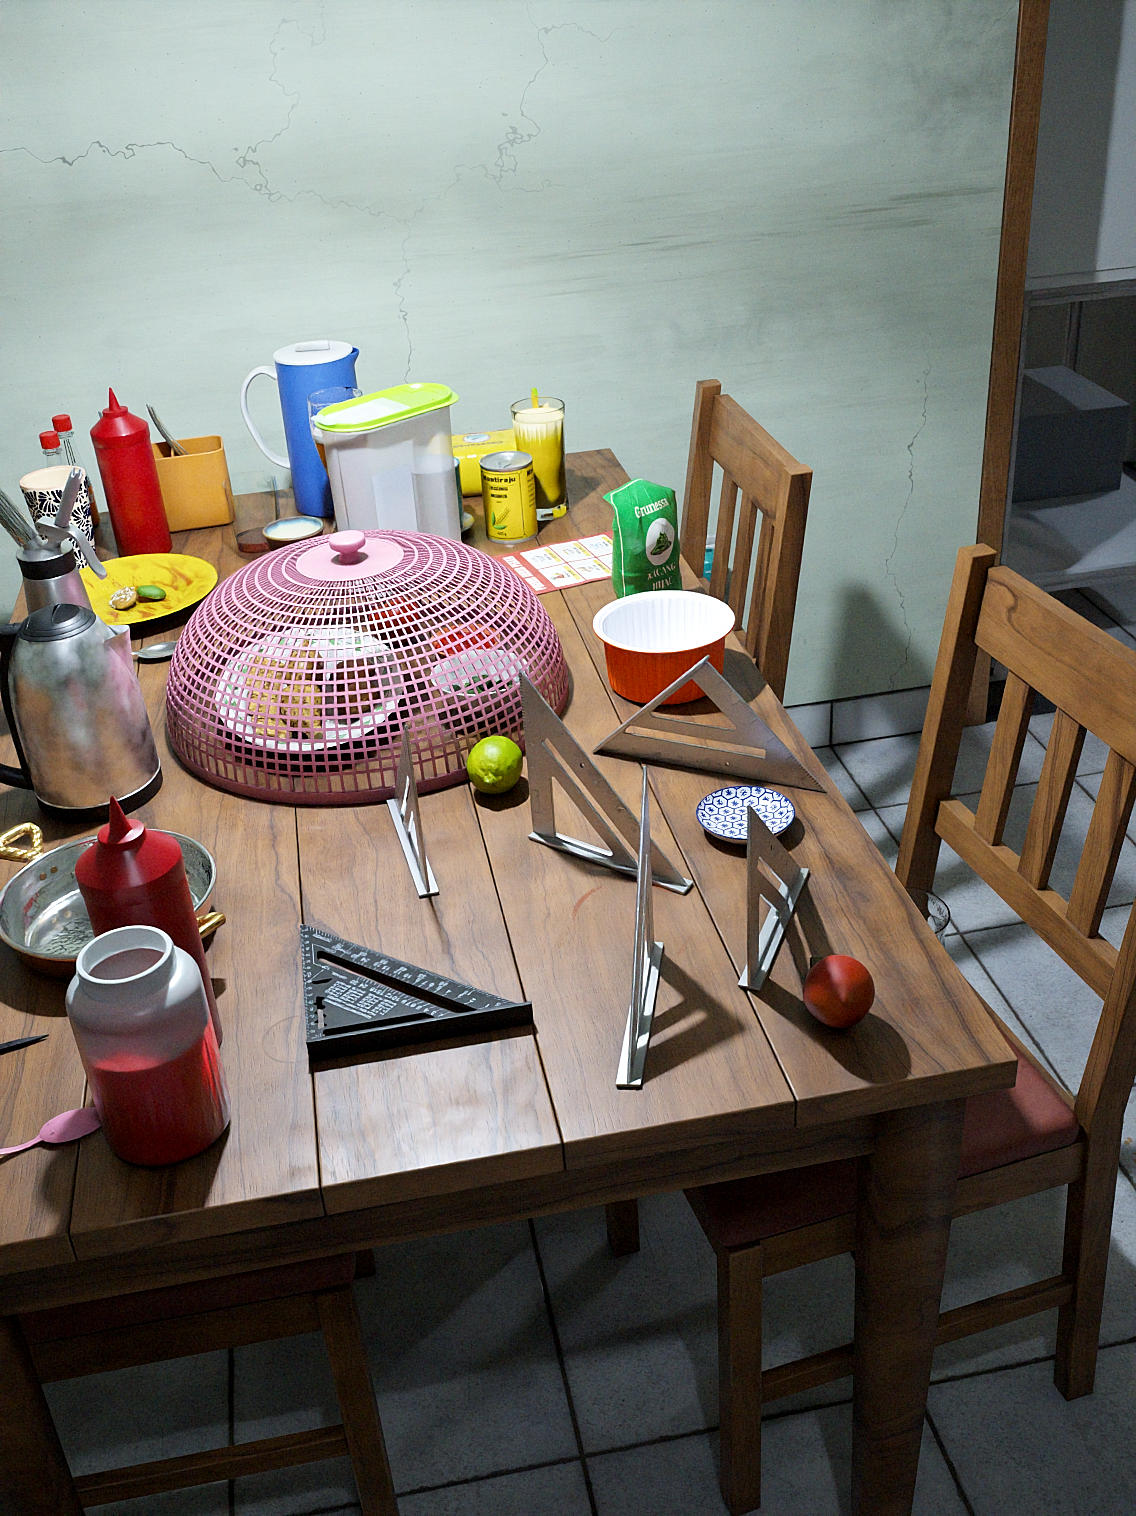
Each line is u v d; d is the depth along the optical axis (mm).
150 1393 1835
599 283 2499
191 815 1548
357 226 2384
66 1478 1311
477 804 1530
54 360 2401
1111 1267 1902
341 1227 1186
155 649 1883
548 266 2470
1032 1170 1522
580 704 1698
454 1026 1221
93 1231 1076
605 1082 1170
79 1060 1232
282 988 1296
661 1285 1925
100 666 1492
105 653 1498
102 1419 1808
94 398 2442
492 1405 1790
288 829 1513
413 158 2349
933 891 2606
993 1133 1487
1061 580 3166
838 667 2957
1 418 2431
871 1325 1363
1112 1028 1456
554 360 2550
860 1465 1494
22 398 2421
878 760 2988
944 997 1229
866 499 2786
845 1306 1878
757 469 2029
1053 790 1550
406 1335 1884
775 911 1322
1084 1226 1584
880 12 2367
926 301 2617
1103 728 1457
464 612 1590
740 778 1540
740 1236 1422
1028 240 2588
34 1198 1104
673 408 2630
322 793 1541
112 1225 1077
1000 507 2837
